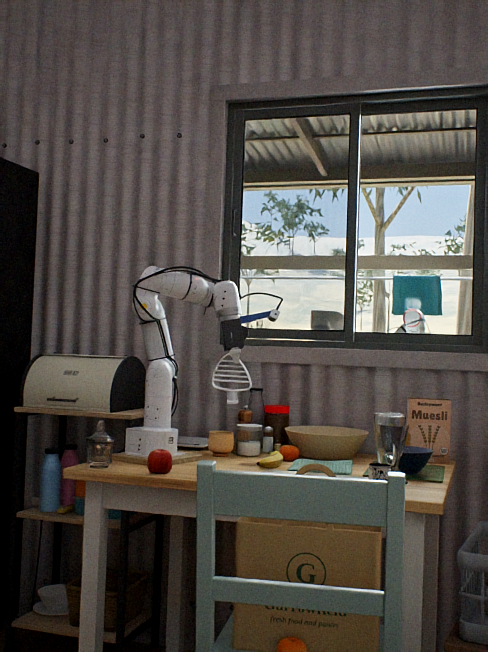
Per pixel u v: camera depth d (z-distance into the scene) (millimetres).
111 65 2957
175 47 2896
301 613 1605
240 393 2749
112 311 2912
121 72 2957
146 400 2254
